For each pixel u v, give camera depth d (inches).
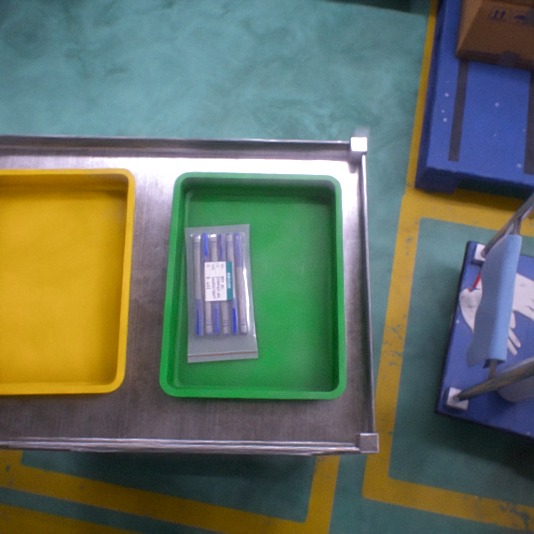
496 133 67.08
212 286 32.26
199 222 34.01
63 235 33.66
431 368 64.40
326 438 30.54
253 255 33.42
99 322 32.12
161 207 34.44
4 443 29.22
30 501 59.75
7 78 75.18
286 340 31.94
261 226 33.98
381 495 60.32
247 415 30.85
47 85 74.93
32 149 35.51
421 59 76.83
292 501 60.04
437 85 69.02
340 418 30.86
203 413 30.85
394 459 61.42
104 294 32.61
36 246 33.43
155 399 31.04
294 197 34.57
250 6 79.12
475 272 61.65
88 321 32.13
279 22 78.37
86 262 33.18
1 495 59.89
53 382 31.10
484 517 59.79
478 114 67.82
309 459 61.32
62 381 31.12
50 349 31.63
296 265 33.27
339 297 31.25
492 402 57.54
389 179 71.41
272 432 30.60
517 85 69.10
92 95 74.55
